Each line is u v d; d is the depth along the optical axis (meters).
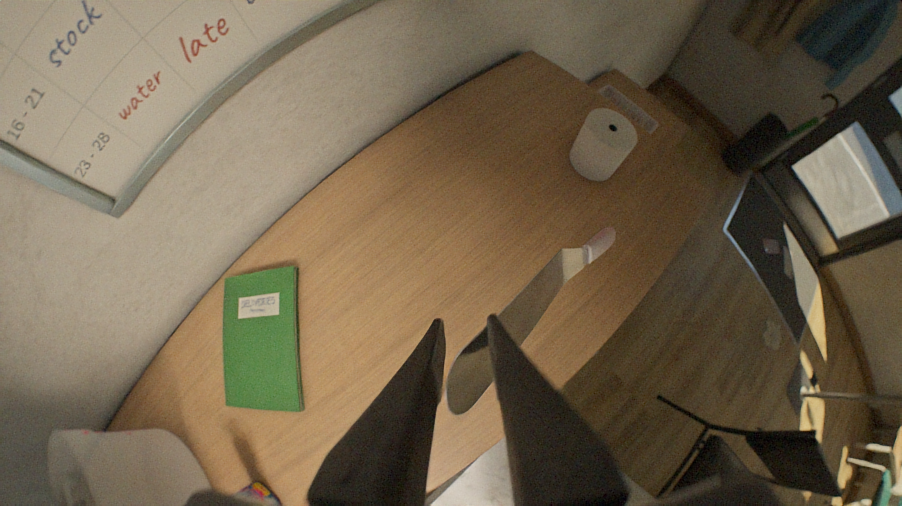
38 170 0.090
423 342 0.107
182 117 0.192
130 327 0.306
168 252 0.295
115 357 0.306
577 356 0.314
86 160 0.133
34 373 0.159
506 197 0.374
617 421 1.030
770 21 0.505
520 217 0.365
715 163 1.270
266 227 0.419
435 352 0.099
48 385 0.189
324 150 0.385
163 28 0.117
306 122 0.323
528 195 0.372
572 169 0.375
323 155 0.392
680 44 1.079
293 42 0.210
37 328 0.151
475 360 0.121
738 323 1.033
